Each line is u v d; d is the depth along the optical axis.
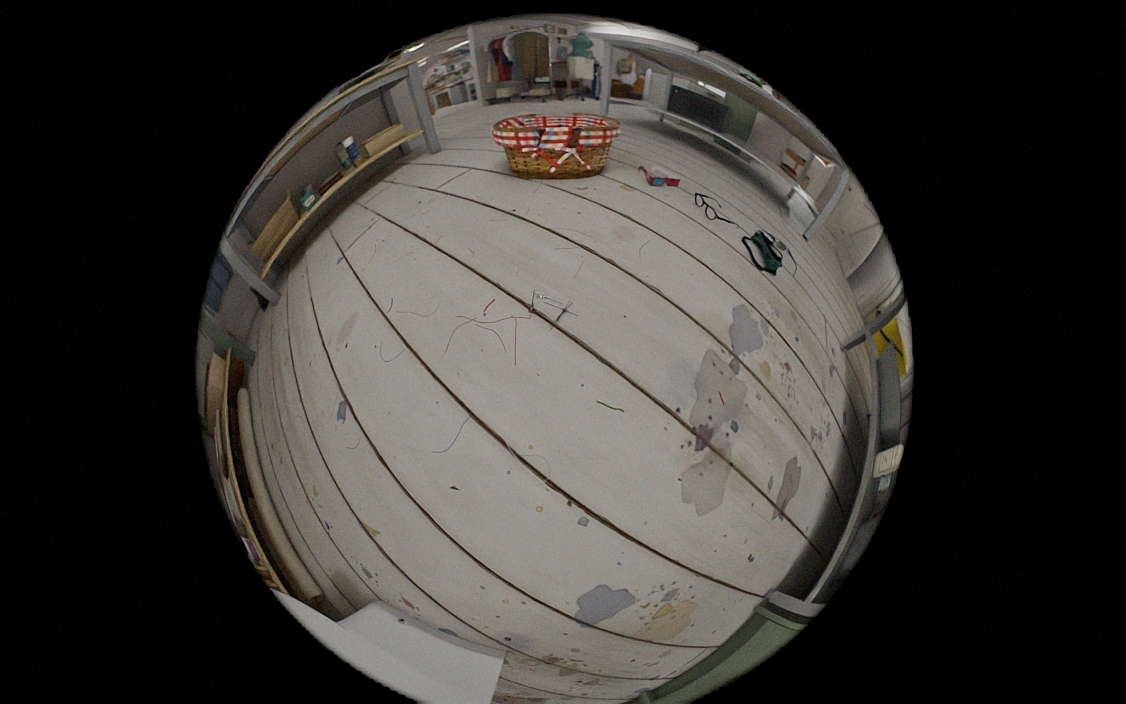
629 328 0.401
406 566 0.266
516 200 0.530
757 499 0.292
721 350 0.386
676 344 0.392
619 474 0.329
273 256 0.358
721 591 0.228
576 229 0.483
